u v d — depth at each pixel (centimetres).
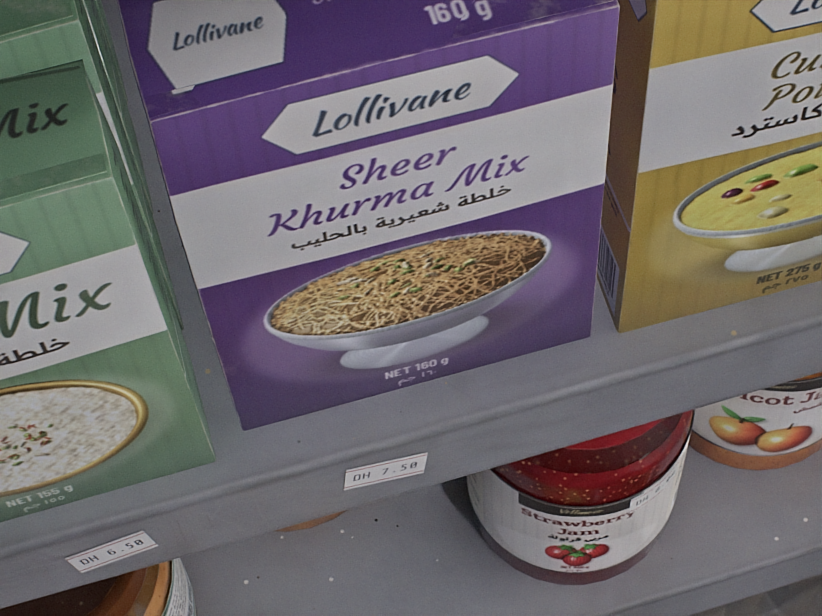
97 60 35.6
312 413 43.2
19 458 39.1
